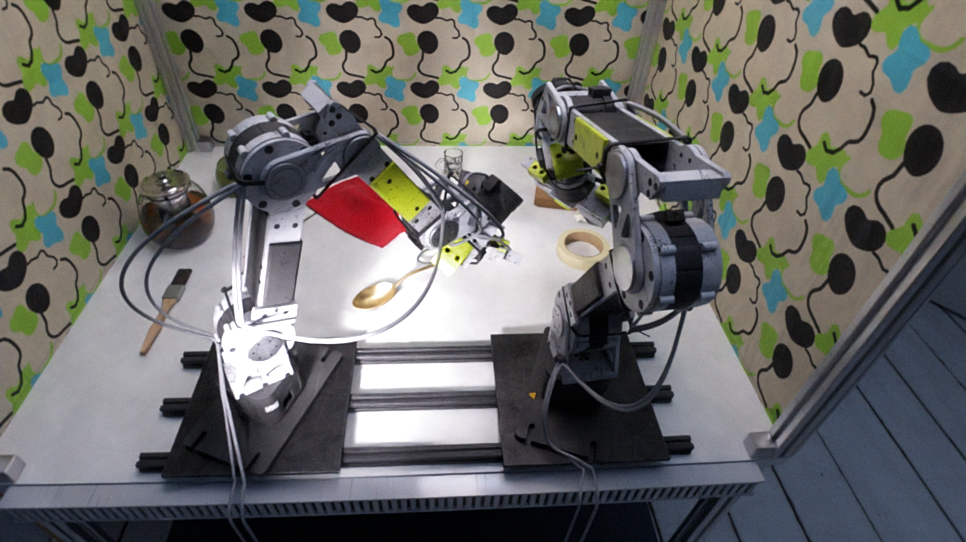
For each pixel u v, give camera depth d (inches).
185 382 31.65
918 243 19.81
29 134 30.92
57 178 33.30
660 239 17.56
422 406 30.66
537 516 47.87
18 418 29.38
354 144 21.59
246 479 27.37
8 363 29.17
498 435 29.80
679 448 28.71
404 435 29.60
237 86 48.29
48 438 28.56
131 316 35.37
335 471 26.83
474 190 33.01
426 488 27.50
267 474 26.63
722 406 31.69
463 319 36.24
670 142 19.78
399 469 28.10
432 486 27.60
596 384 27.80
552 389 26.34
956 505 58.63
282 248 22.74
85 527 33.15
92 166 36.80
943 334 78.38
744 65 33.21
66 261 34.07
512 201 30.33
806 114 27.60
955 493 59.70
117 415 29.81
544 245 42.44
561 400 29.17
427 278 39.14
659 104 46.31
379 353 33.00
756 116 32.06
